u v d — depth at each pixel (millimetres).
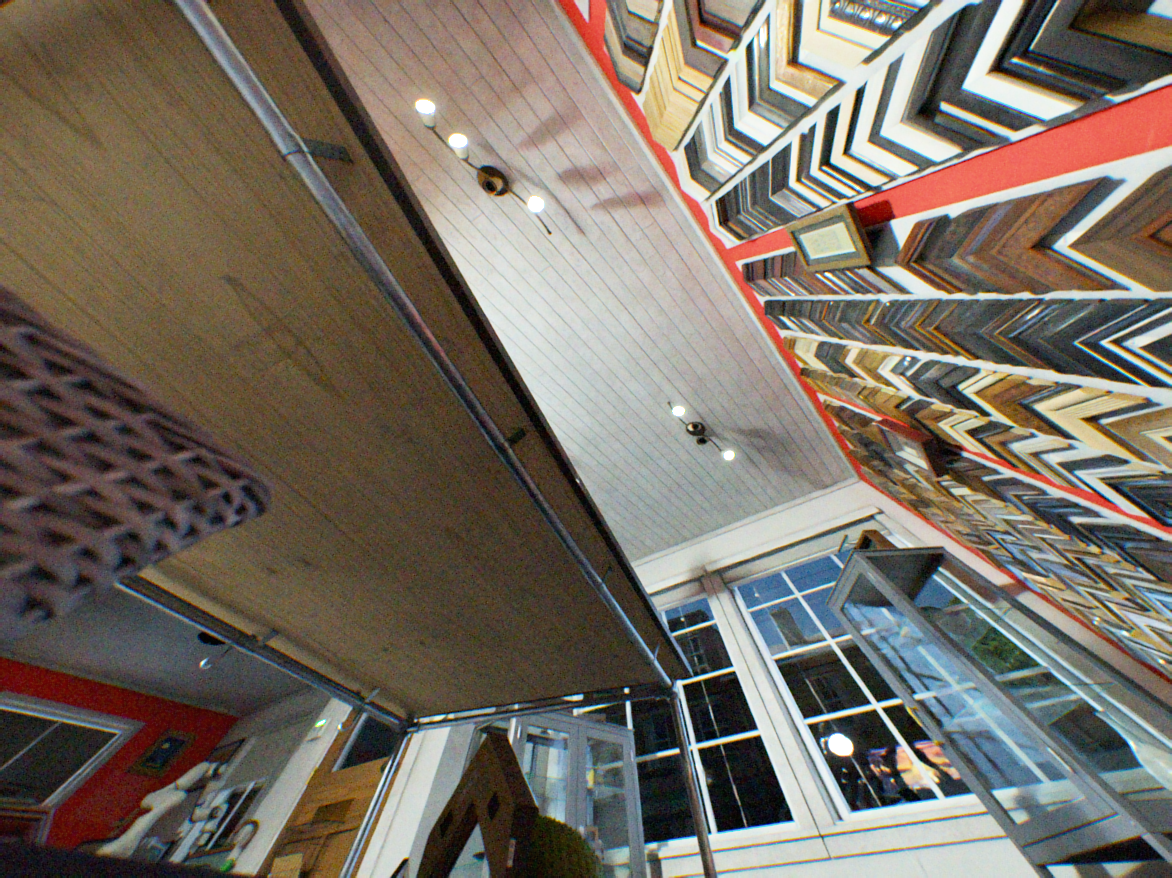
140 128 406
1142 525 962
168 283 494
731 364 2477
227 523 222
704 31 942
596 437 2784
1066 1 428
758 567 2859
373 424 626
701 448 2866
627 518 3281
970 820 1385
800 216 1164
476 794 492
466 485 708
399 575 857
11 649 4214
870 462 2382
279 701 5016
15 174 425
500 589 898
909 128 707
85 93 389
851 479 3060
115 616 3907
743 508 3253
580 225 1998
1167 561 950
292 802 2236
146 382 573
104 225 456
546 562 845
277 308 516
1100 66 442
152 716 4691
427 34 1582
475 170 1851
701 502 3194
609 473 2984
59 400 176
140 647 4263
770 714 1988
